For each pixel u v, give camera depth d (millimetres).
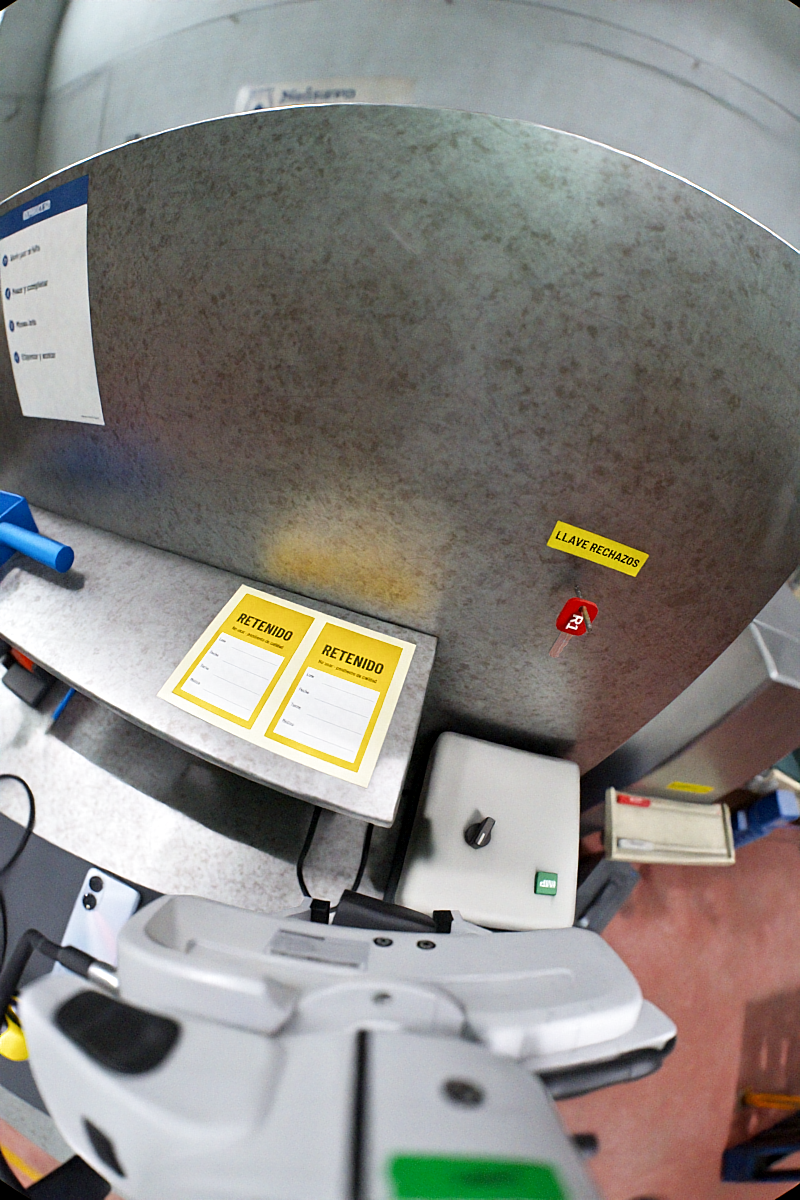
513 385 192
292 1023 75
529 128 97
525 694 358
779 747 469
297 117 106
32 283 175
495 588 286
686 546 222
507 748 398
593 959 105
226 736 236
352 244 156
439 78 1323
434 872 295
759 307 118
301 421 234
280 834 417
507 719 392
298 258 165
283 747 238
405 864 321
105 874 312
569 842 327
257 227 154
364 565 301
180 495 297
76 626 263
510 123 97
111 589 298
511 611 296
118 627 274
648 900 1047
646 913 1009
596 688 331
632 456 198
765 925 898
